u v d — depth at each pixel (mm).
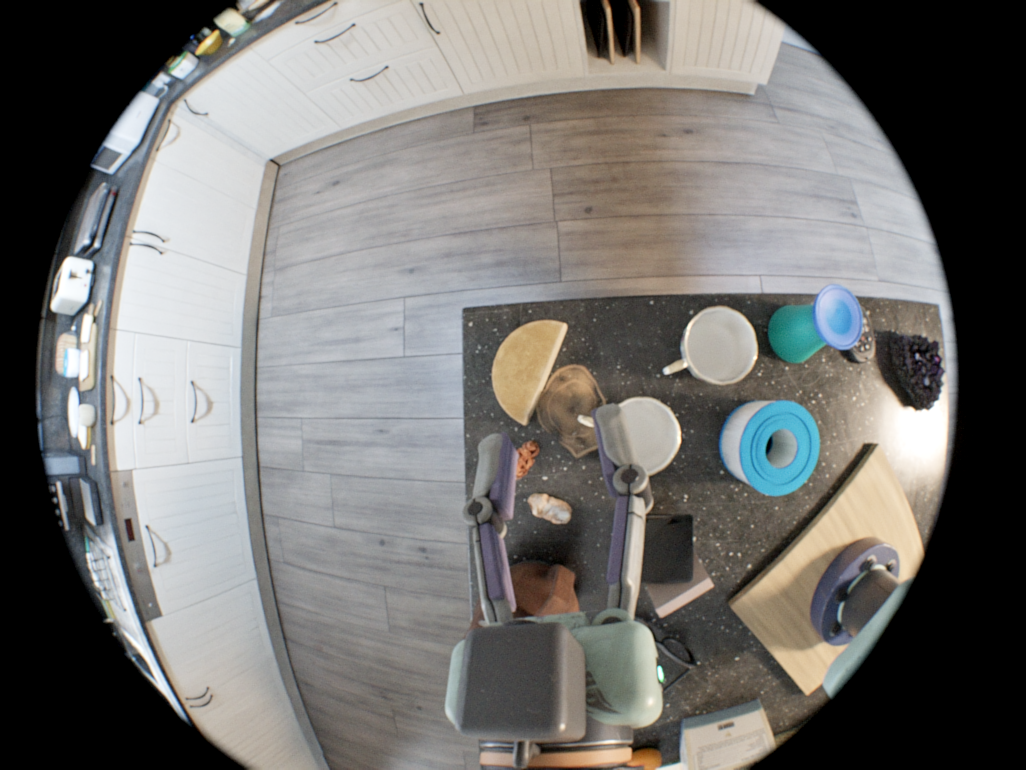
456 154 1581
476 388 559
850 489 402
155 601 990
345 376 1659
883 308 408
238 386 1620
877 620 241
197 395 1385
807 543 416
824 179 1175
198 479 1352
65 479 809
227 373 1556
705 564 469
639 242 1382
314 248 1742
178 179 1176
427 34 1048
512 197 1510
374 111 1471
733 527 463
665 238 1358
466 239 1549
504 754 66
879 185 1078
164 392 1217
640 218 1383
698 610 466
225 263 1520
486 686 66
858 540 386
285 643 1726
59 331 981
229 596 1391
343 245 1698
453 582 1501
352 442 1637
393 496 1579
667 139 1360
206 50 852
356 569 1615
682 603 409
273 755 1222
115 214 963
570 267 1443
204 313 1420
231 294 1570
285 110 1339
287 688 1635
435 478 1537
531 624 75
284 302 1772
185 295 1312
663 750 450
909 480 379
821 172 1178
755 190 1266
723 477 471
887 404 403
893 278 1081
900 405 394
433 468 1541
